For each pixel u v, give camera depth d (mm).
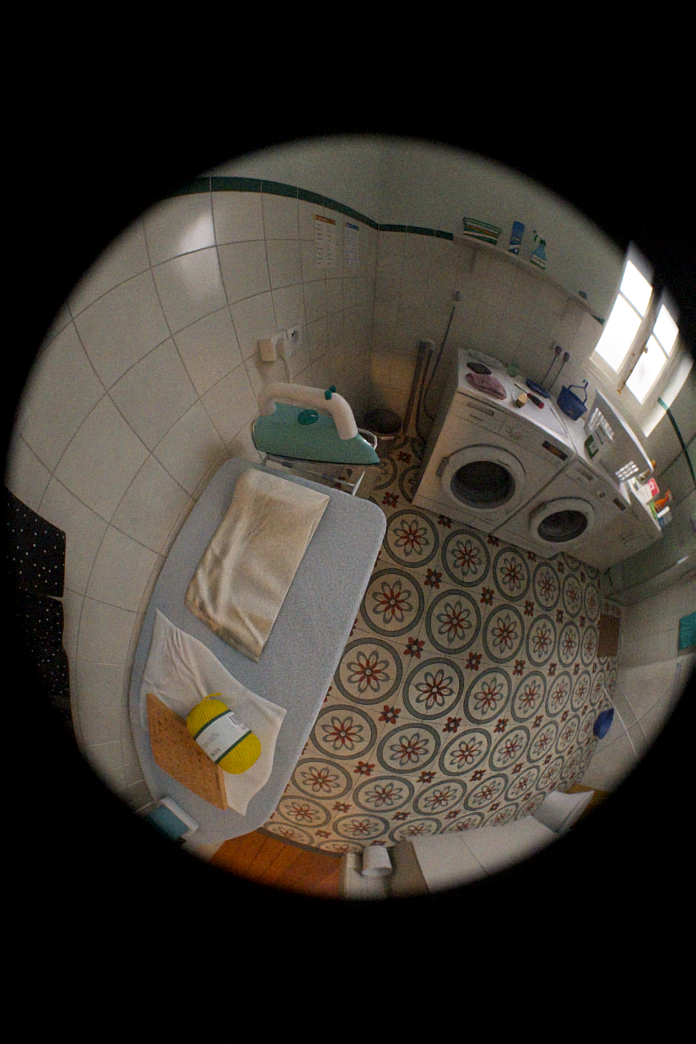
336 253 373
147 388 176
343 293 562
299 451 387
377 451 1467
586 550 990
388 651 966
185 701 168
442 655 950
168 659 195
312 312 485
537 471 709
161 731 110
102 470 138
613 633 794
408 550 1224
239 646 228
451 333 854
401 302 796
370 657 950
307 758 640
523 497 800
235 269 179
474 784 478
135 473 211
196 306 172
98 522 144
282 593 267
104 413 111
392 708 818
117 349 82
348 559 297
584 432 631
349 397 1112
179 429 282
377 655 955
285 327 402
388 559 1196
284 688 210
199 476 377
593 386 560
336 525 320
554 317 440
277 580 275
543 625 976
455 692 843
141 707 124
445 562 1193
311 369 652
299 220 170
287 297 359
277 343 385
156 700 144
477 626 1015
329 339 659
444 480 971
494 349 811
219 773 106
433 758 642
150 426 214
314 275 379
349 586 280
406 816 391
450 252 437
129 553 220
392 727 761
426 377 1172
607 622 865
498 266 390
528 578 1137
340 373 881
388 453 1510
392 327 954
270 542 295
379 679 895
